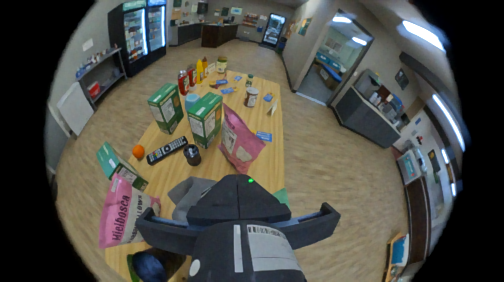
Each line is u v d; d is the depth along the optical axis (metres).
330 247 0.963
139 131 1.240
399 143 3.223
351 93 2.198
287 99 2.491
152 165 0.415
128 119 1.269
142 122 1.327
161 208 0.336
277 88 1.027
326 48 5.172
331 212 0.072
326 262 0.833
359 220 1.228
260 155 0.587
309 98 2.841
